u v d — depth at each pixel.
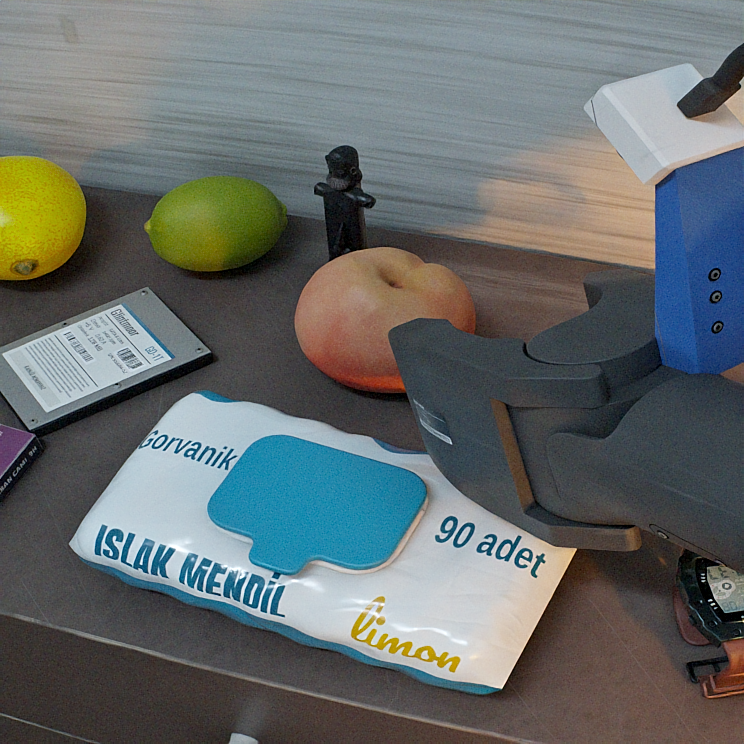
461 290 0.585
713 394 0.390
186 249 0.639
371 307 0.560
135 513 0.505
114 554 0.504
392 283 0.583
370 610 0.480
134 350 0.625
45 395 0.604
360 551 0.482
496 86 0.600
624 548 0.438
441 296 0.574
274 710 0.549
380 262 0.578
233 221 0.635
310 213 0.717
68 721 0.678
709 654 0.516
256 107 0.653
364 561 0.479
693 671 0.508
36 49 0.651
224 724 0.591
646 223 0.655
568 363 0.414
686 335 0.406
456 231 0.699
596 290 0.483
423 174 0.666
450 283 0.580
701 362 0.411
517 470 0.448
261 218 0.645
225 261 0.651
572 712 0.498
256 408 0.546
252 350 0.638
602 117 0.369
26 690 0.646
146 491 0.511
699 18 0.533
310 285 0.579
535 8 0.552
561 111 0.603
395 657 0.480
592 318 0.446
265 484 0.502
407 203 0.689
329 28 0.593
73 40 0.639
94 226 0.708
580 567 0.547
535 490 0.450
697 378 0.404
